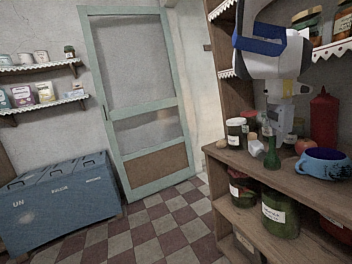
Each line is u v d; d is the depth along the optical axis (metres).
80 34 1.509
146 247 1.130
